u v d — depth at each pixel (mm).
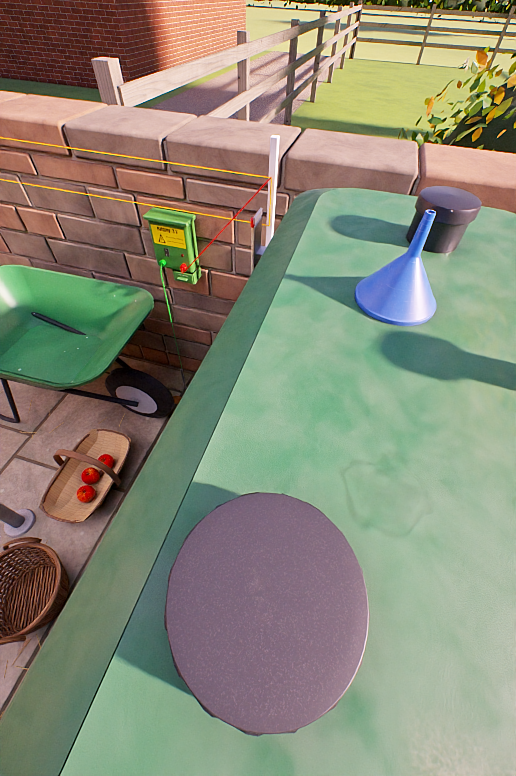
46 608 1064
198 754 195
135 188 1194
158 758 194
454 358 412
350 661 195
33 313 1651
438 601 248
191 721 204
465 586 255
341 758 196
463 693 216
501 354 419
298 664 193
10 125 1151
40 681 230
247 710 180
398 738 202
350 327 442
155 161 1103
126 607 242
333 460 318
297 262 540
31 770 195
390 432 340
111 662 220
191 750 196
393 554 267
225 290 1423
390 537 275
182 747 197
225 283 1395
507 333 445
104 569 273
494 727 206
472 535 279
